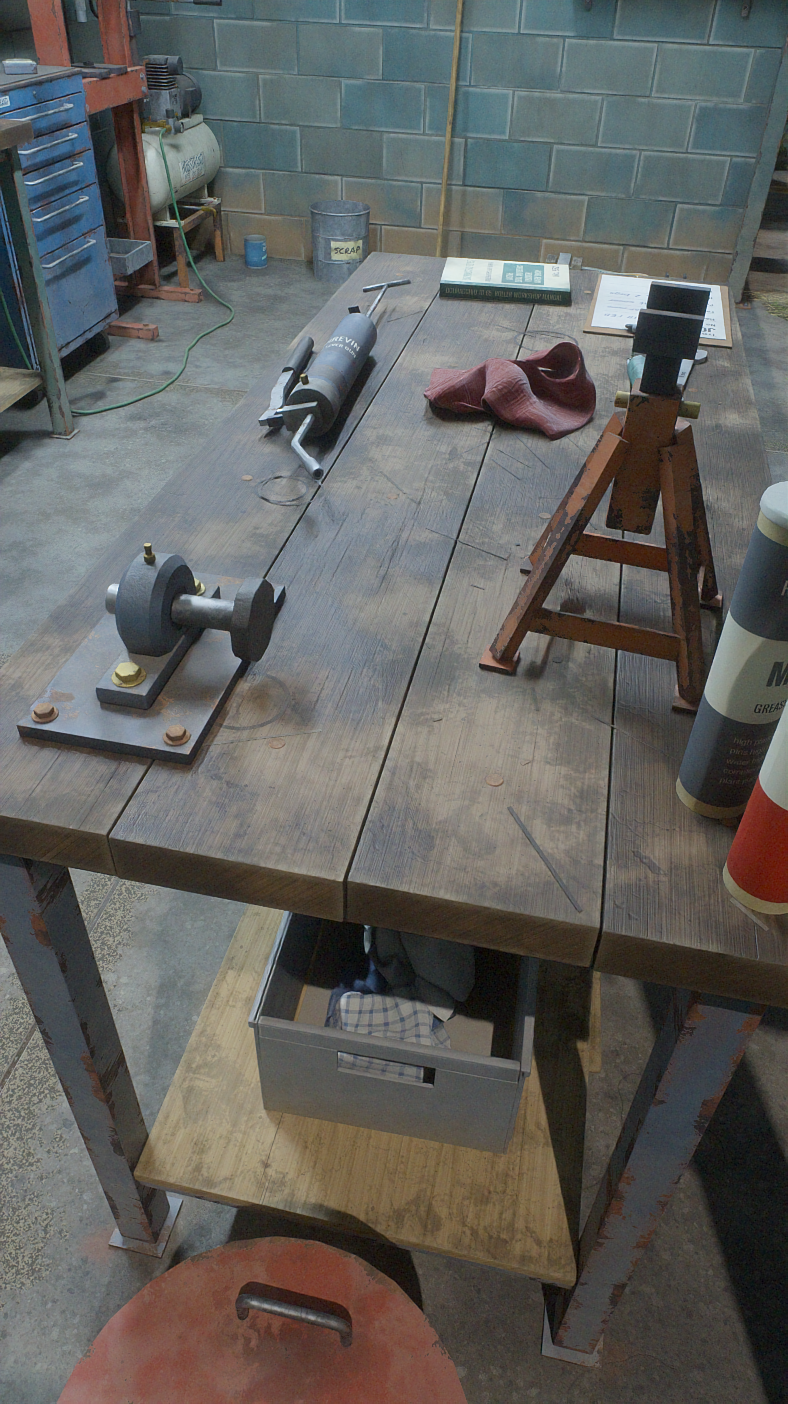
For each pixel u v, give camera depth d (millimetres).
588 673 805
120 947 1588
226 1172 1096
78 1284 1197
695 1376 1140
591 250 4528
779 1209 1292
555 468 1109
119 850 652
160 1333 779
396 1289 814
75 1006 874
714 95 4048
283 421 1138
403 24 4121
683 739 742
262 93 4403
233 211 4765
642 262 4514
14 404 3315
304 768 704
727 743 633
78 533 2641
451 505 1030
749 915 610
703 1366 1148
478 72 4175
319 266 4519
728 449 1164
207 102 4474
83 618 846
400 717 754
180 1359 762
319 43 4231
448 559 943
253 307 4218
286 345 3855
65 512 2731
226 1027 1239
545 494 1058
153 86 4109
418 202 4555
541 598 780
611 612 878
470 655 820
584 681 796
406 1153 1119
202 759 708
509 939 626
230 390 3471
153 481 2896
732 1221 1279
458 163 4415
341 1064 1174
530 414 1176
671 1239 1259
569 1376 1136
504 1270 1061
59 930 818
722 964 594
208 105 4481
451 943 1261
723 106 4065
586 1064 1213
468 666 808
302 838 650
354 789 688
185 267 4337
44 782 685
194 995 1522
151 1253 1221
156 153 3996
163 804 671
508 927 619
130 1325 786
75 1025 892
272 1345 770
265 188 4664
